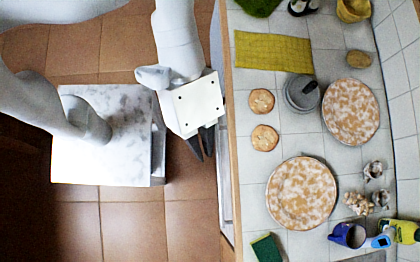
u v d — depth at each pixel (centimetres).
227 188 135.4
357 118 104.6
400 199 99.3
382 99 107.6
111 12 200.0
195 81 51.7
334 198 96.3
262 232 95.7
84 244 172.4
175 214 180.9
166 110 54.2
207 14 205.1
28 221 170.9
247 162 99.2
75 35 195.1
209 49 200.6
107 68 192.9
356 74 108.3
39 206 173.6
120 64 194.1
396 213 100.3
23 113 45.9
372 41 111.8
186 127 53.6
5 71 34.6
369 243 89.6
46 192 175.7
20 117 47.1
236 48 105.1
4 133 179.1
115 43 196.3
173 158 186.7
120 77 192.6
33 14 35.4
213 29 165.7
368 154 103.2
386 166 103.1
